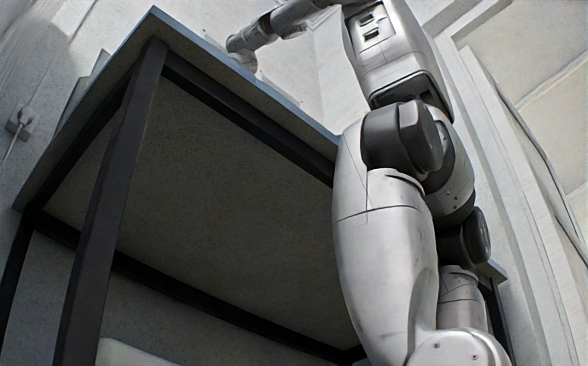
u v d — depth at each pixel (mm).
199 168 869
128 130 544
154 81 623
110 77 725
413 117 570
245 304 1192
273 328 1246
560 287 1230
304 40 2590
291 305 1199
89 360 368
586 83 3035
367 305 467
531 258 1256
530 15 2685
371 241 502
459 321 639
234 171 876
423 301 465
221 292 1152
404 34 784
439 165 589
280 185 904
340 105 2185
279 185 904
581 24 2696
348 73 2263
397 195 517
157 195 914
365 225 516
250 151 844
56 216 952
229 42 1114
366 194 535
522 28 2757
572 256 1529
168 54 685
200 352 1111
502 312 1092
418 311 454
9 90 1073
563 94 3114
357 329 466
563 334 1071
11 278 801
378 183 535
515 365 998
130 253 1041
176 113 782
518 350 1074
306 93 2248
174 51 700
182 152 841
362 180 548
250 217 964
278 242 1021
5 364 751
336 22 2603
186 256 1049
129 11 1608
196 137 819
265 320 1242
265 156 853
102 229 451
